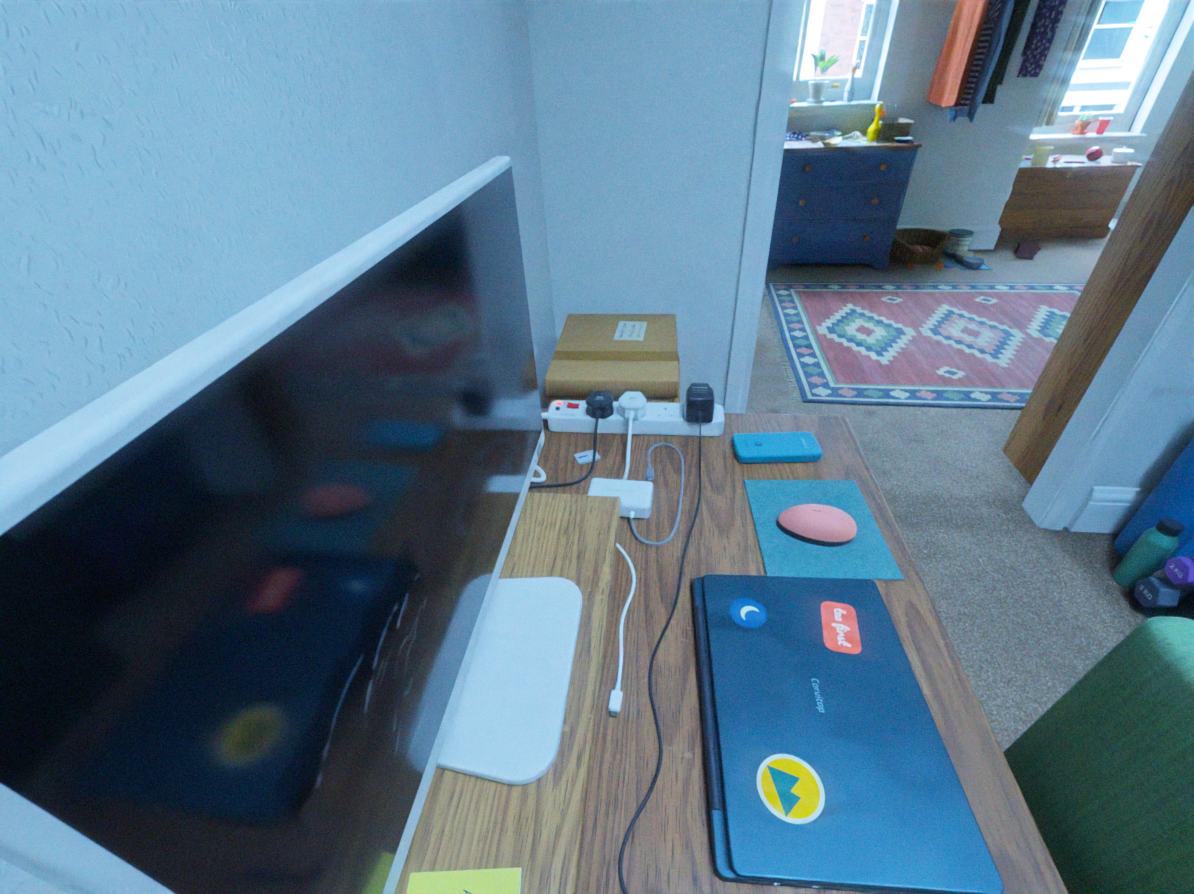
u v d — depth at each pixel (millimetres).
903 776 490
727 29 1113
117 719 139
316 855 225
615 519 656
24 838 120
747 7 1090
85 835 132
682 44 1136
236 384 173
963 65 3096
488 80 913
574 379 1153
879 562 713
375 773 271
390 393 272
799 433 930
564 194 1335
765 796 481
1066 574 1618
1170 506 1510
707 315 1479
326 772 229
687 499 831
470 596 401
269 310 192
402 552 291
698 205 1317
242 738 181
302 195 460
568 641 507
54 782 124
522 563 605
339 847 241
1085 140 4256
